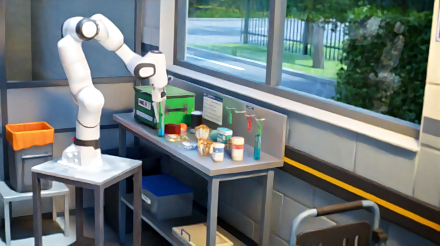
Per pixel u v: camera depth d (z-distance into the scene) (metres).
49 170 2.865
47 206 4.280
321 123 2.633
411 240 2.213
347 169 2.505
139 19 4.255
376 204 2.332
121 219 3.844
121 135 3.714
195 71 3.821
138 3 4.225
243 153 2.945
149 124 3.418
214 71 3.619
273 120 2.876
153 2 4.073
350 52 8.380
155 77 3.063
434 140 2.085
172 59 4.102
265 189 2.894
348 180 2.467
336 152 2.559
